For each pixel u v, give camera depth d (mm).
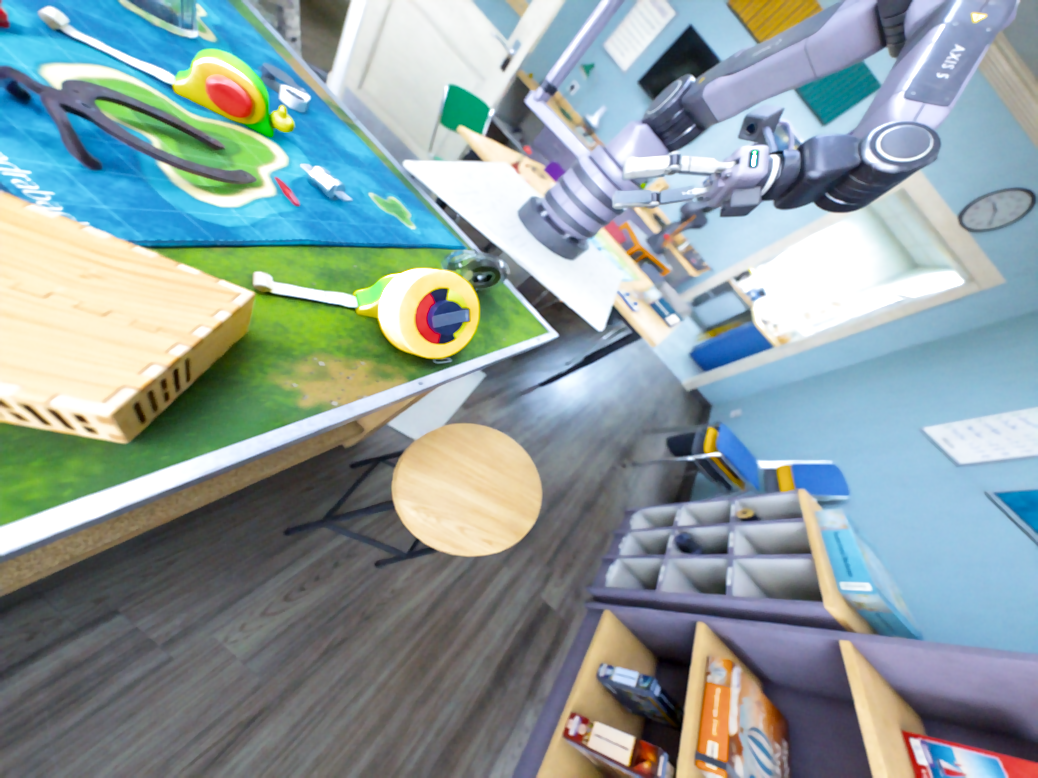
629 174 288
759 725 870
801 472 1841
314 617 862
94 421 171
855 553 1030
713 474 1847
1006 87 1910
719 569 1257
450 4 1672
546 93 640
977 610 992
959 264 2358
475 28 1690
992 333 2302
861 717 691
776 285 5694
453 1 1661
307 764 730
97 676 631
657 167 282
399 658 925
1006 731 749
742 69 468
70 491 181
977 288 2367
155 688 663
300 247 364
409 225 510
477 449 664
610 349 1669
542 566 1369
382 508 604
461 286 356
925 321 2591
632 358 3249
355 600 932
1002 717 735
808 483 1743
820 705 961
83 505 180
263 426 253
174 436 219
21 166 241
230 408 246
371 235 441
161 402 209
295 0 1255
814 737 907
